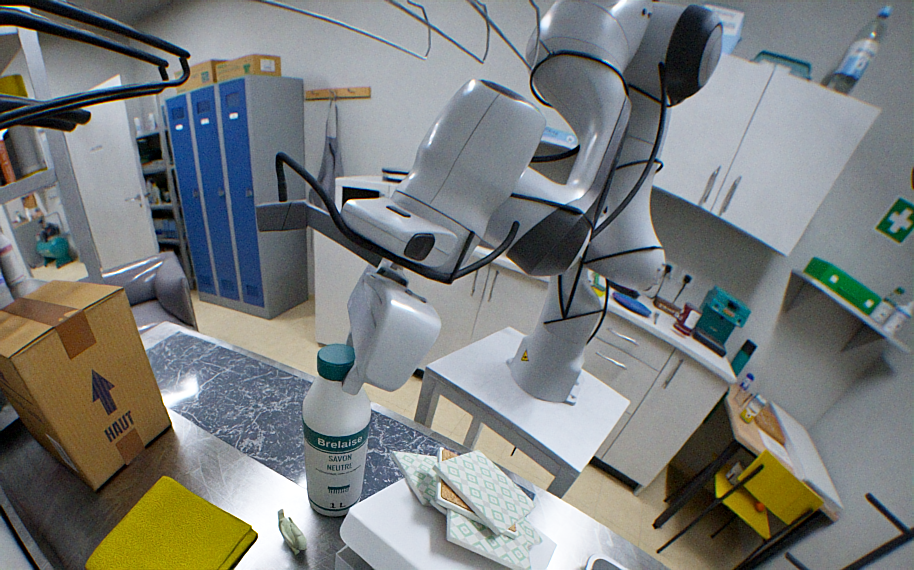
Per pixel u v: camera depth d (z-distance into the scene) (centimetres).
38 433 56.6
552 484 63.9
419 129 145.0
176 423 67.8
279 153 22.0
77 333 41.7
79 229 62.0
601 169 21.0
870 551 54.7
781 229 57.8
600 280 139.0
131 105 199.4
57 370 41.8
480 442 191.9
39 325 39.4
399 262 25.3
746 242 82.7
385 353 27.1
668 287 127.1
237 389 73.3
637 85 19.5
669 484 177.9
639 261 38.3
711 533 156.6
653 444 145.4
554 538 53.0
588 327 54.9
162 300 183.8
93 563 48.7
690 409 121.1
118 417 55.4
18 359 36.0
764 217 60.2
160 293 181.7
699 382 110.9
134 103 199.7
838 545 71.4
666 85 16.7
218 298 284.5
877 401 58.6
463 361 75.6
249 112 143.2
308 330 259.9
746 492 116.7
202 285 283.4
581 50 14.6
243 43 133.9
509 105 15.4
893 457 49.9
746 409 102.1
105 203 227.2
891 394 51.5
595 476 179.7
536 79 20.4
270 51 134.6
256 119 148.5
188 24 128.3
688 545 152.4
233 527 53.0
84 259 67.9
